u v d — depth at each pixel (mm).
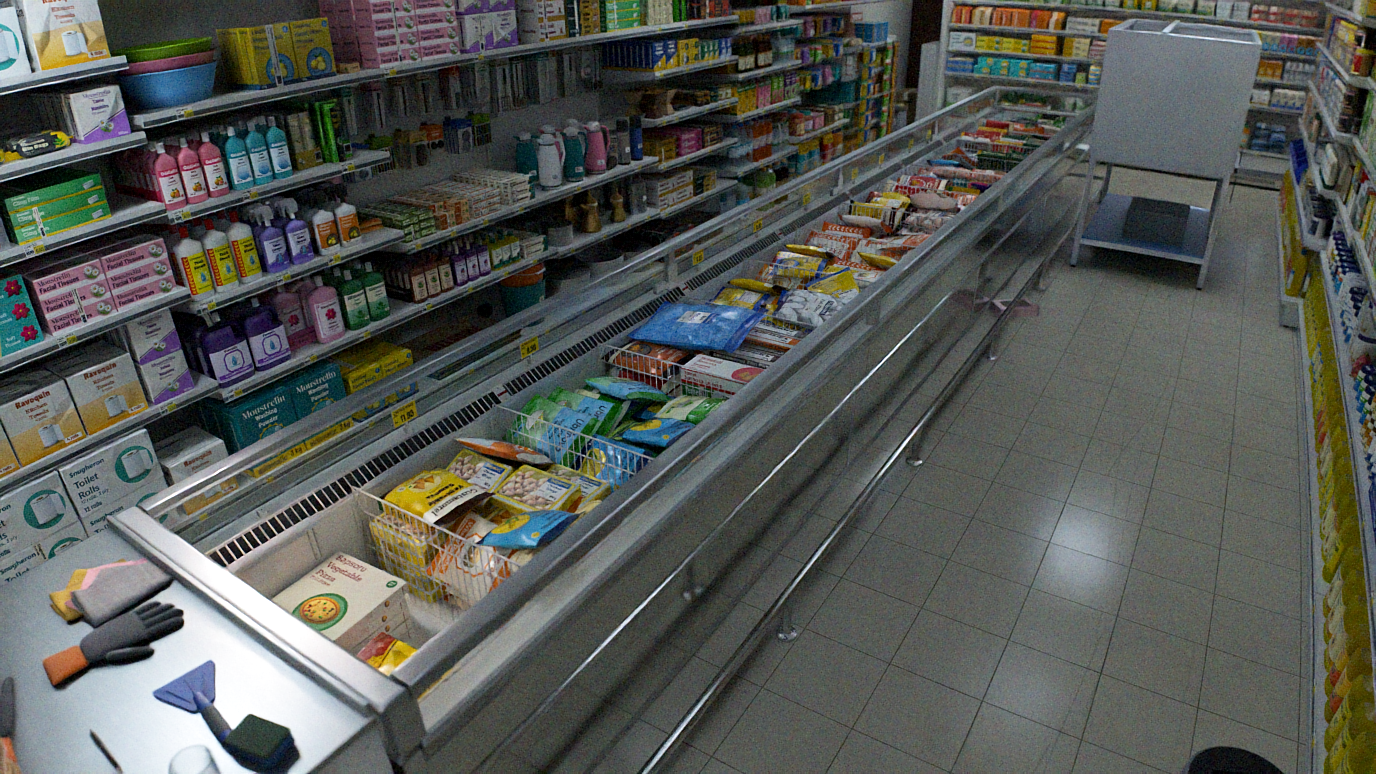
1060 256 5952
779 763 2297
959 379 3895
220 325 3120
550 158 4392
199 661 1462
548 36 4108
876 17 8612
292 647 1480
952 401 4092
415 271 3799
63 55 2346
